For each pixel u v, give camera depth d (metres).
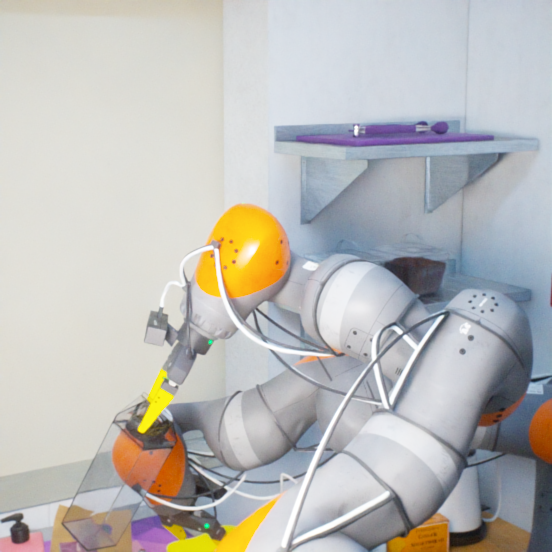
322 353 1.552
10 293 2.439
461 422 1.326
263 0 2.429
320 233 2.585
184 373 1.605
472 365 1.338
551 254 2.560
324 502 1.278
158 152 2.580
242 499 2.580
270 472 2.612
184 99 2.596
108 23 2.466
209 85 2.625
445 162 2.670
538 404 1.797
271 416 1.836
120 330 2.597
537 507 1.923
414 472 1.284
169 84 2.569
